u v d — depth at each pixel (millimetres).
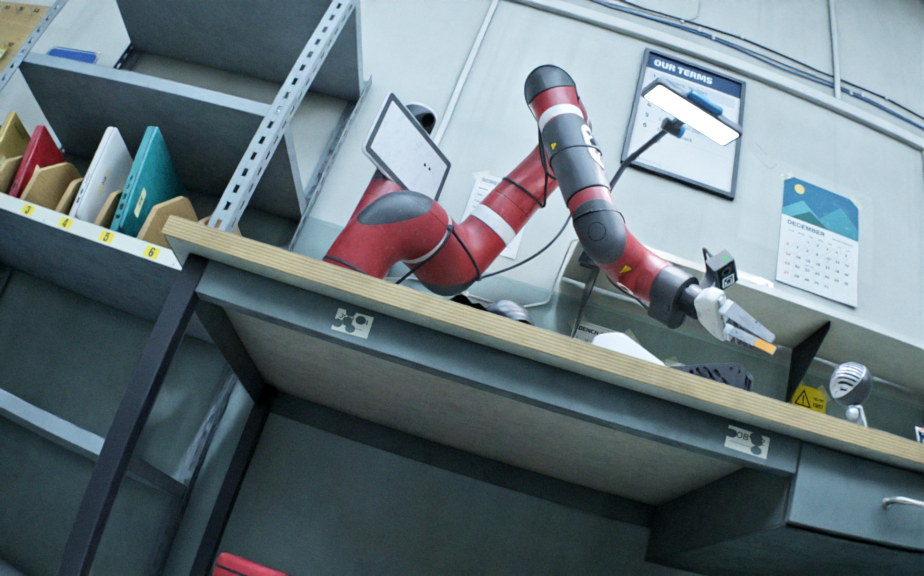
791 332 1629
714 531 1116
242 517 1461
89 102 1492
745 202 1879
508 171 1852
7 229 1352
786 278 1790
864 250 1856
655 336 1701
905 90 2148
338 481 1511
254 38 1749
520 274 1738
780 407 898
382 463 1535
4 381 1520
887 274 1832
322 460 1526
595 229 1265
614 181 1593
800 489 890
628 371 902
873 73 2158
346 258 1376
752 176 1916
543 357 921
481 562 1466
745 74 2066
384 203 1400
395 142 1510
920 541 865
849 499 887
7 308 1594
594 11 2088
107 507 827
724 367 1140
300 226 1707
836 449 919
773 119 2011
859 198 1928
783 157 1956
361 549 1458
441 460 1493
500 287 1720
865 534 868
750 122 1995
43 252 1406
